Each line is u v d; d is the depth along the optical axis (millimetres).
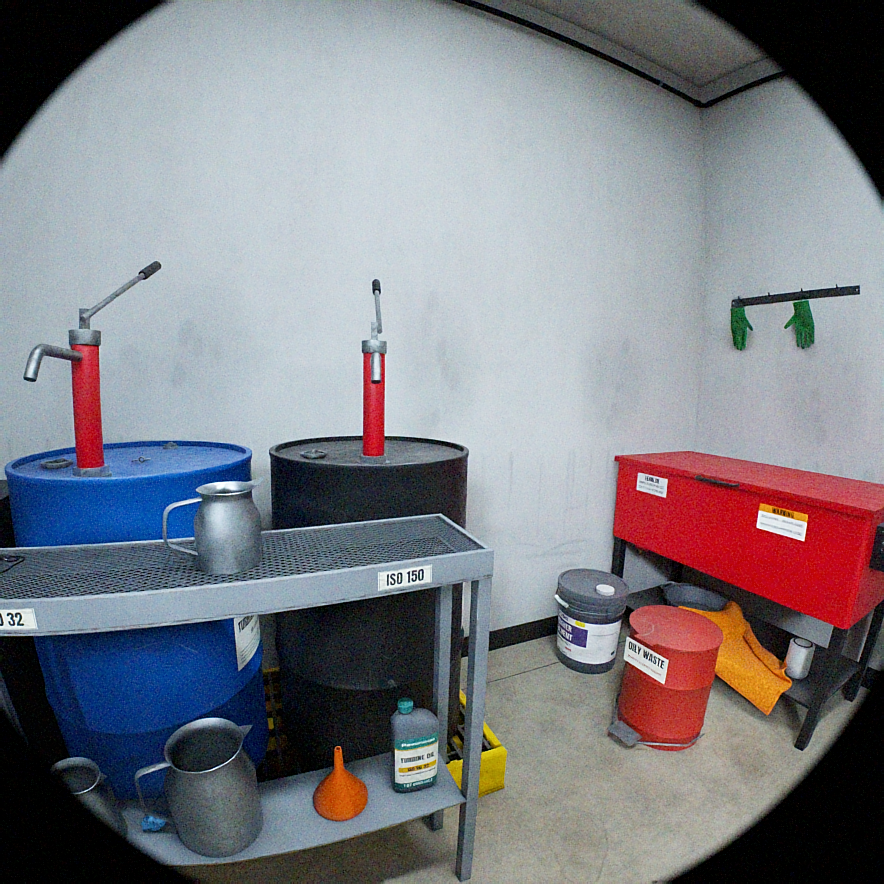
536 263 1851
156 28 1193
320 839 784
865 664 1391
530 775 1288
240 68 1327
